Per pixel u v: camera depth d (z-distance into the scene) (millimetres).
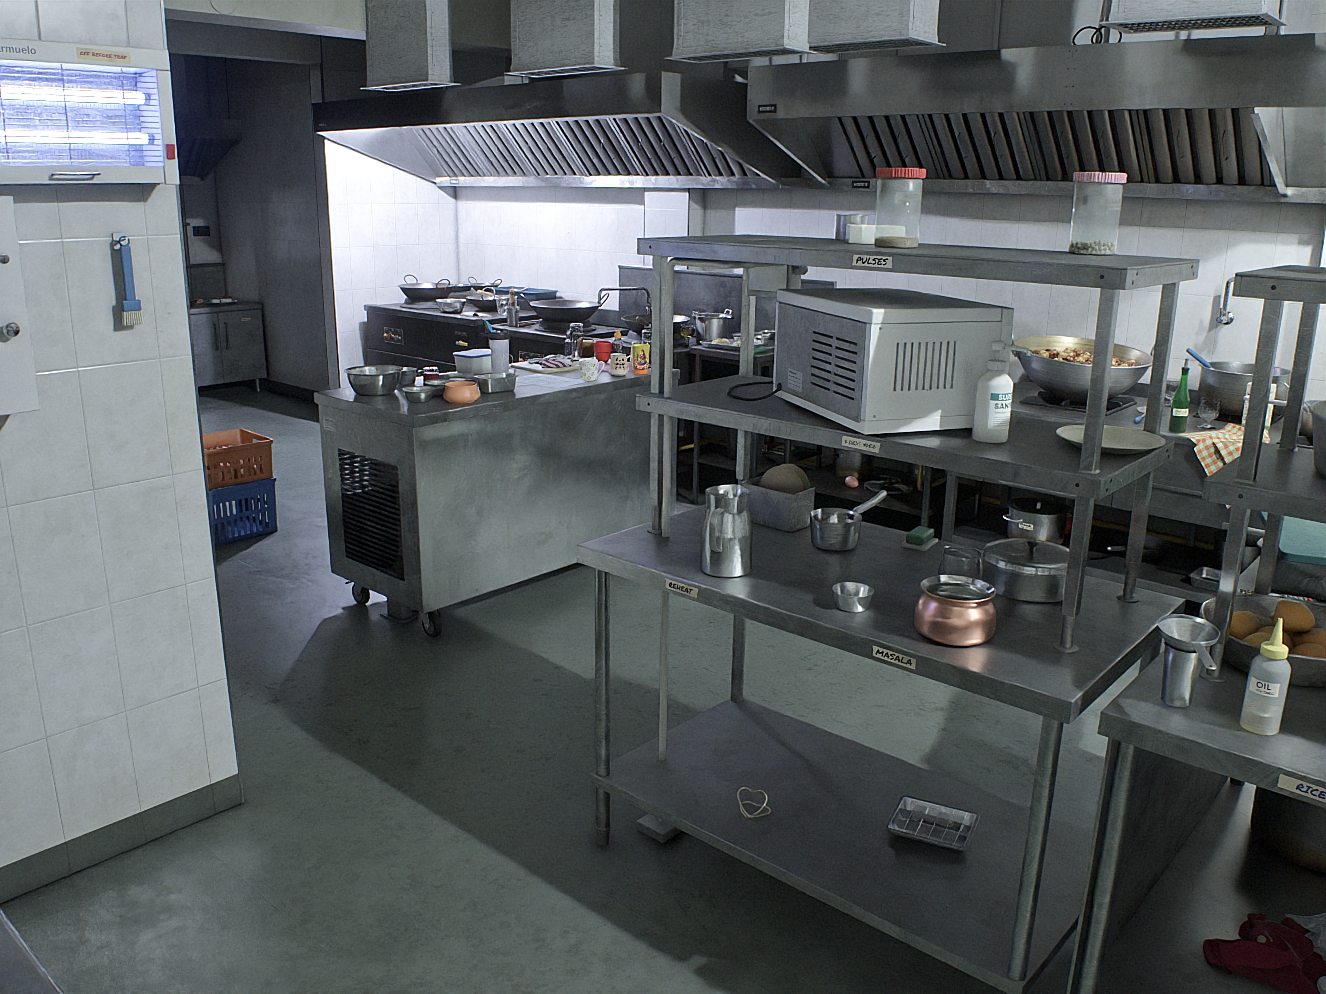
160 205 2551
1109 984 2067
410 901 2640
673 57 4063
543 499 4461
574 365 4932
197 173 8825
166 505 2712
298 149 8197
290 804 3048
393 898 2650
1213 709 1831
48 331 2416
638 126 6242
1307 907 2288
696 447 5954
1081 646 2090
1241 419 4716
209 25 6510
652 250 2533
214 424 7910
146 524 2681
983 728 3545
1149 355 4750
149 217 2537
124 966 2379
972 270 2012
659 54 6002
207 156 8742
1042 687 1913
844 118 5328
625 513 4867
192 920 2544
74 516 2541
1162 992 2043
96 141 2340
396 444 3991
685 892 2695
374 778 3195
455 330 7017
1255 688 1731
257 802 3053
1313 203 4430
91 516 2572
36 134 2242
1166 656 1833
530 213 7657
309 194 8214
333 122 6977
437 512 4054
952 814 2605
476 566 4254
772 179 5899
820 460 6192
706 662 4026
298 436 7557
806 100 4928
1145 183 4683
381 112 6611
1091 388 1932
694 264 2478
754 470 5715
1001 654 2051
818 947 2498
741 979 2392
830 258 2214
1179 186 4591
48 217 2367
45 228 2367
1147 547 4853
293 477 6491
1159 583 4410
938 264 2056
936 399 2225
